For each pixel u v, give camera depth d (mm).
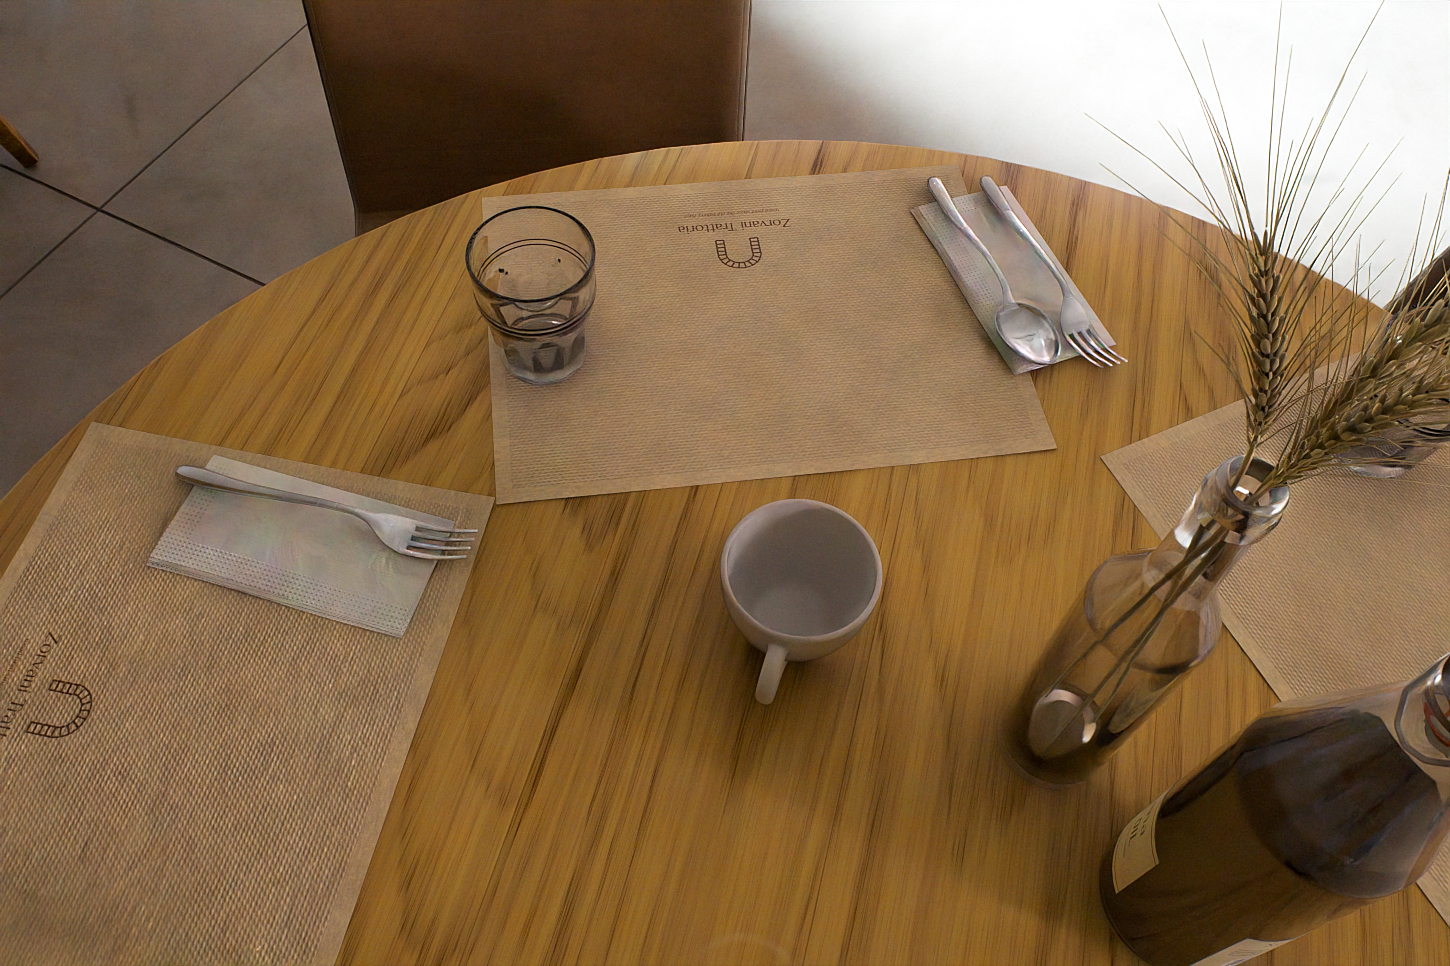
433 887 623
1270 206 1985
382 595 707
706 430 785
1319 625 728
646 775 660
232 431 768
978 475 776
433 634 699
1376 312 867
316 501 720
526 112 1219
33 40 2067
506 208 883
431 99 1195
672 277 854
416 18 1142
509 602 713
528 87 1202
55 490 739
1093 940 624
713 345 823
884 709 687
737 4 1158
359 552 722
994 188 901
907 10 2218
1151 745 683
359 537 728
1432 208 1999
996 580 735
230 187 1903
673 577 726
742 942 616
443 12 1143
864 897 630
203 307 1771
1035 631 718
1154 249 891
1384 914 638
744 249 872
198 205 1879
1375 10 2281
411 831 638
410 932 611
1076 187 922
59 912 608
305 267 844
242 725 665
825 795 659
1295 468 404
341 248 855
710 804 653
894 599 725
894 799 659
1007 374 821
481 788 652
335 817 640
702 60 1191
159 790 643
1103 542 753
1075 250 886
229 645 690
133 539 723
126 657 683
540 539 736
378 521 720
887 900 630
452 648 695
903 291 857
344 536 728
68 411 1663
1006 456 785
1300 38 2225
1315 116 2110
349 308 826
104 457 753
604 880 629
